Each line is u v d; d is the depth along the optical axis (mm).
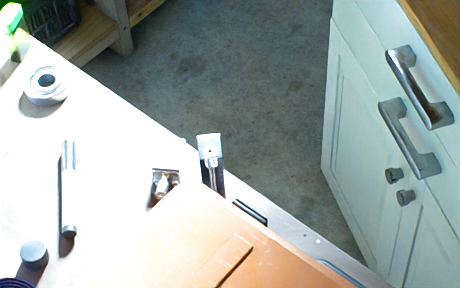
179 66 2359
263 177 2115
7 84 1144
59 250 981
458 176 1323
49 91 1111
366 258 1938
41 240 991
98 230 995
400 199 1524
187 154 1057
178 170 1011
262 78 2317
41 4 2113
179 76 2336
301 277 787
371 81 1592
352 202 1926
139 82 2330
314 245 969
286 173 2119
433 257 1519
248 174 2123
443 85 1286
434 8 1328
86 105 1114
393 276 1776
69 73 1151
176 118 2245
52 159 1063
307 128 2203
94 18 2290
